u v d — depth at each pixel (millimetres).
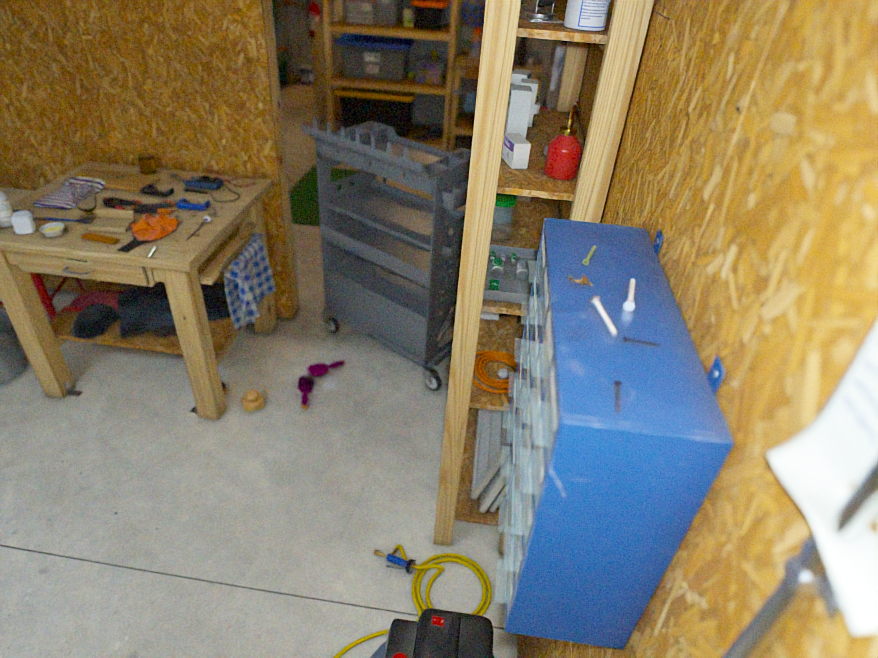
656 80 930
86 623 1705
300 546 1964
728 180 601
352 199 2640
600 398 553
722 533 520
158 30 2283
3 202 2023
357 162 2292
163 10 2236
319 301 3222
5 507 2015
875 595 312
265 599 1803
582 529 612
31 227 2034
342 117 5477
